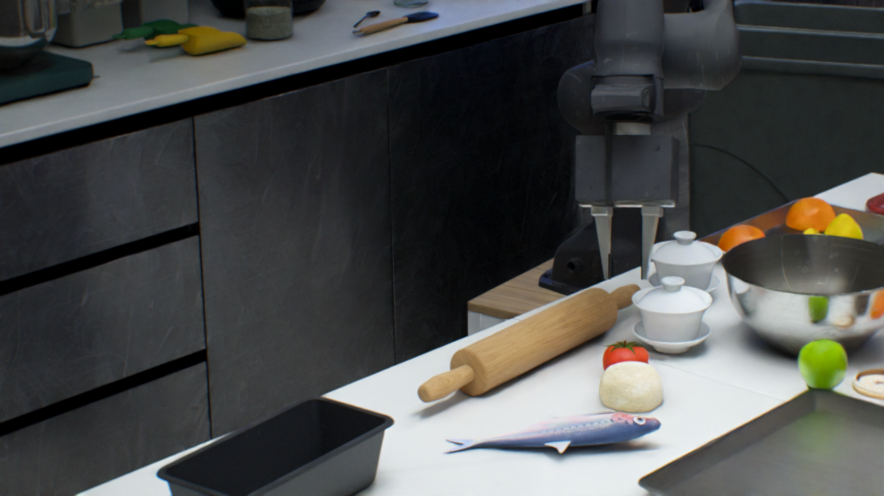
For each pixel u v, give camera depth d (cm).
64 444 361.9
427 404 245.3
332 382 410.8
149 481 225.3
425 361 258.6
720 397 246.4
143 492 222.7
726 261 263.3
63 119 347.2
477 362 245.2
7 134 338.9
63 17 397.3
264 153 384.3
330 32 410.1
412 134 414.0
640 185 249.8
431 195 422.0
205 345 383.3
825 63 399.7
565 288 329.2
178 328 376.8
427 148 418.2
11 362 349.6
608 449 232.3
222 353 386.4
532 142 443.3
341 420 226.4
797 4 453.4
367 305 414.1
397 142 411.1
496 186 437.1
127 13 411.0
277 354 397.5
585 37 449.8
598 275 325.7
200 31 396.3
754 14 456.5
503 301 326.3
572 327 258.1
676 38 257.4
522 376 253.5
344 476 218.0
